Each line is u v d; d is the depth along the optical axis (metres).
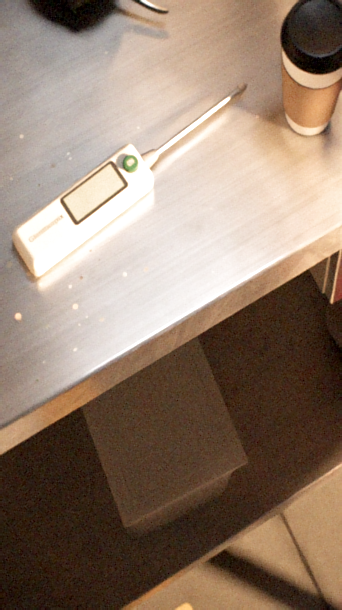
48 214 1.140
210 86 1.220
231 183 1.176
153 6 1.235
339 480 1.971
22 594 1.670
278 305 1.837
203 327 1.151
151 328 1.117
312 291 1.846
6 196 1.172
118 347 1.110
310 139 1.194
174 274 1.138
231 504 1.717
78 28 1.249
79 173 1.181
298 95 1.142
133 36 1.244
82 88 1.220
